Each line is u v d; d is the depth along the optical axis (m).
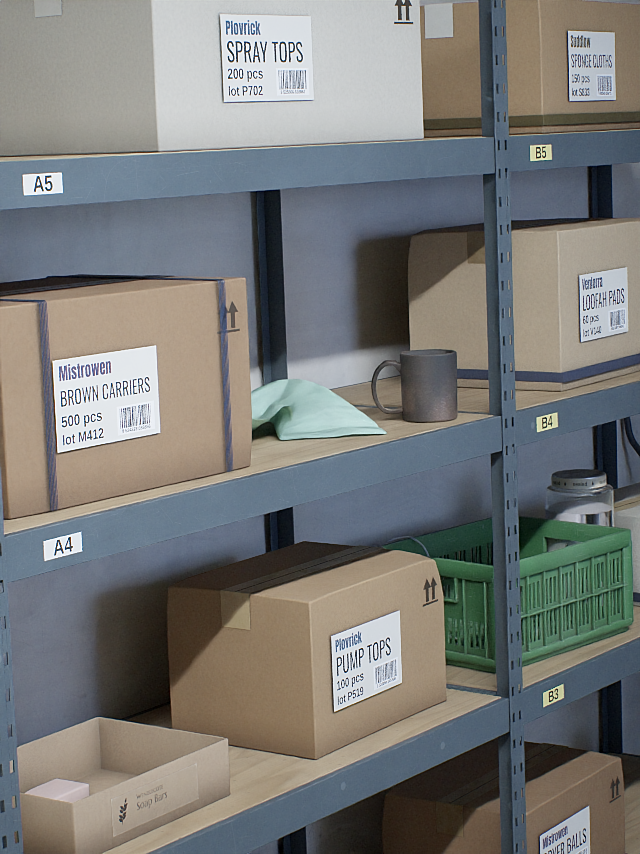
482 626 3.535
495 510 3.130
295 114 2.705
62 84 2.613
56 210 2.967
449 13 3.220
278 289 3.318
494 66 3.012
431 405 3.024
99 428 2.472
